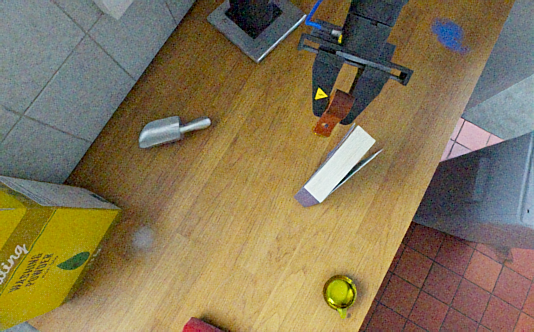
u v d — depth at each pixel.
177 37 0.578
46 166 0.464
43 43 0.360
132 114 0.547
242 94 0.555
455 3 0.594
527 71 1.052
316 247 0.501
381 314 1.313
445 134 0.541
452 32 0.580
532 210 0.747
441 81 0.561
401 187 0.521
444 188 1.155
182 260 0.497
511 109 1.500
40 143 0.431
